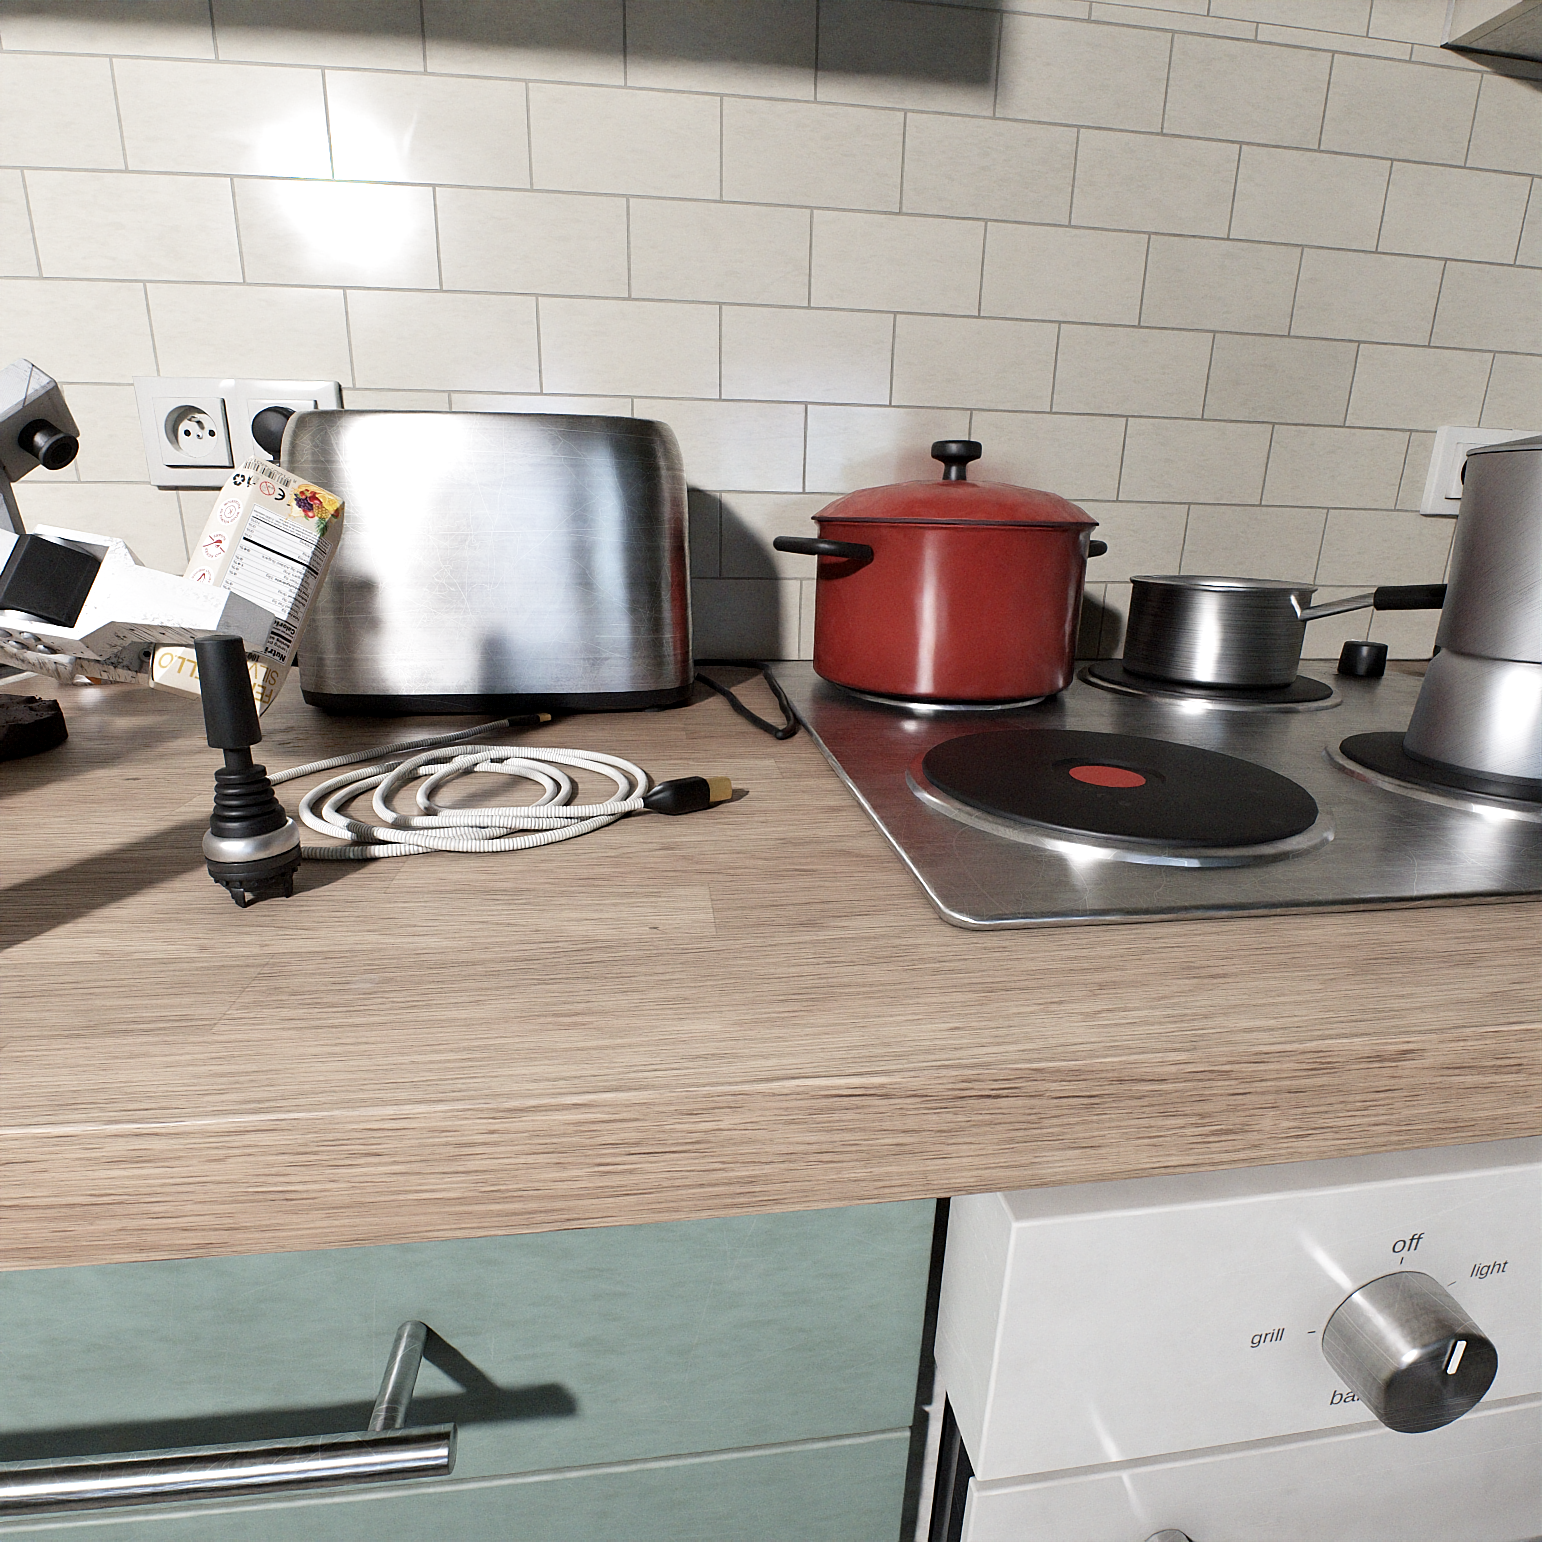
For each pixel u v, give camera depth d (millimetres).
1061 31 674
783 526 762
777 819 383
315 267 657
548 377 702
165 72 607
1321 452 806
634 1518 300
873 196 693
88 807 382
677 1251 266
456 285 673
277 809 291
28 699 487
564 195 665
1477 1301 262
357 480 510
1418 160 738
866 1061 214
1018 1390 245
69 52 596
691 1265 269
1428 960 267
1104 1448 258
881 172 688
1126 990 248
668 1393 284
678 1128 205
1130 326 749
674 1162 207
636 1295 269
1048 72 682
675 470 551
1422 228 756
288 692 628
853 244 702
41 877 309
